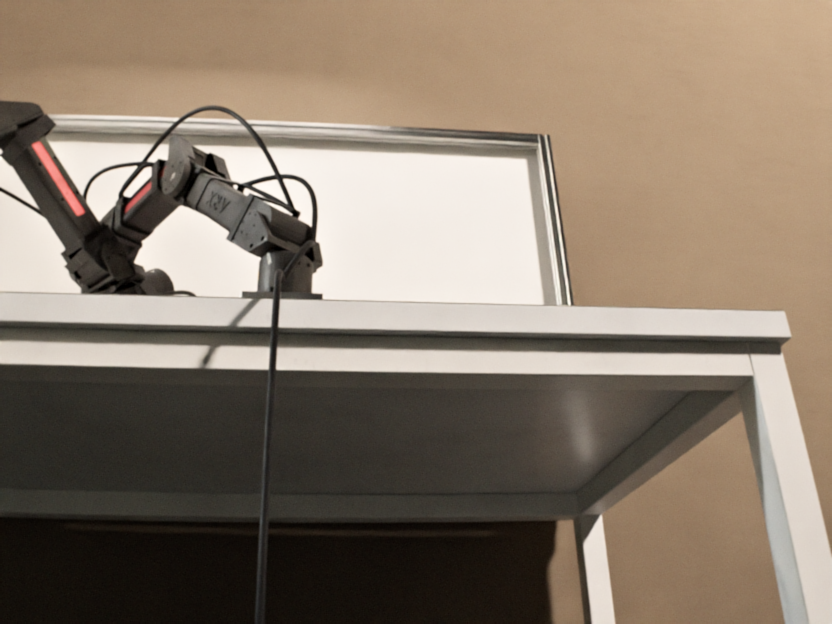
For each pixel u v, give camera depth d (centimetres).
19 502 129.5
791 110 214.6
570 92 206.4
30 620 130.7
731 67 219.7
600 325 82.6
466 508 138.5
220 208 98.0
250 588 138.4
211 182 102.7
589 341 82.7
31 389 90.7
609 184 193.0
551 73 208.9
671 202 192.8
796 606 72.9
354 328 79.1
